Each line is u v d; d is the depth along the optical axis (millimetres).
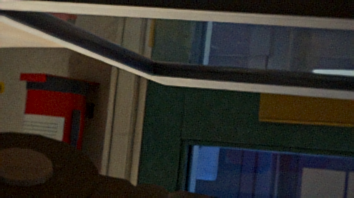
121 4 145
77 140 2376
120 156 2402
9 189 87
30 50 2673
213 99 2266
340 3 137
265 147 2169
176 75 255
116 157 2410
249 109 2200
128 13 152
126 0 145
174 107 2335
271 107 2157
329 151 2068
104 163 2420
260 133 2174
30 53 2671
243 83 252
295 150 2120
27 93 2413
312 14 138
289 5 139
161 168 2338
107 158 2419
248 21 148
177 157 2312
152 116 2374
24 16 178
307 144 2096
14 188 87
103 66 2495
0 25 359
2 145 93
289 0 139
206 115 2273
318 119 2080
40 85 2378
